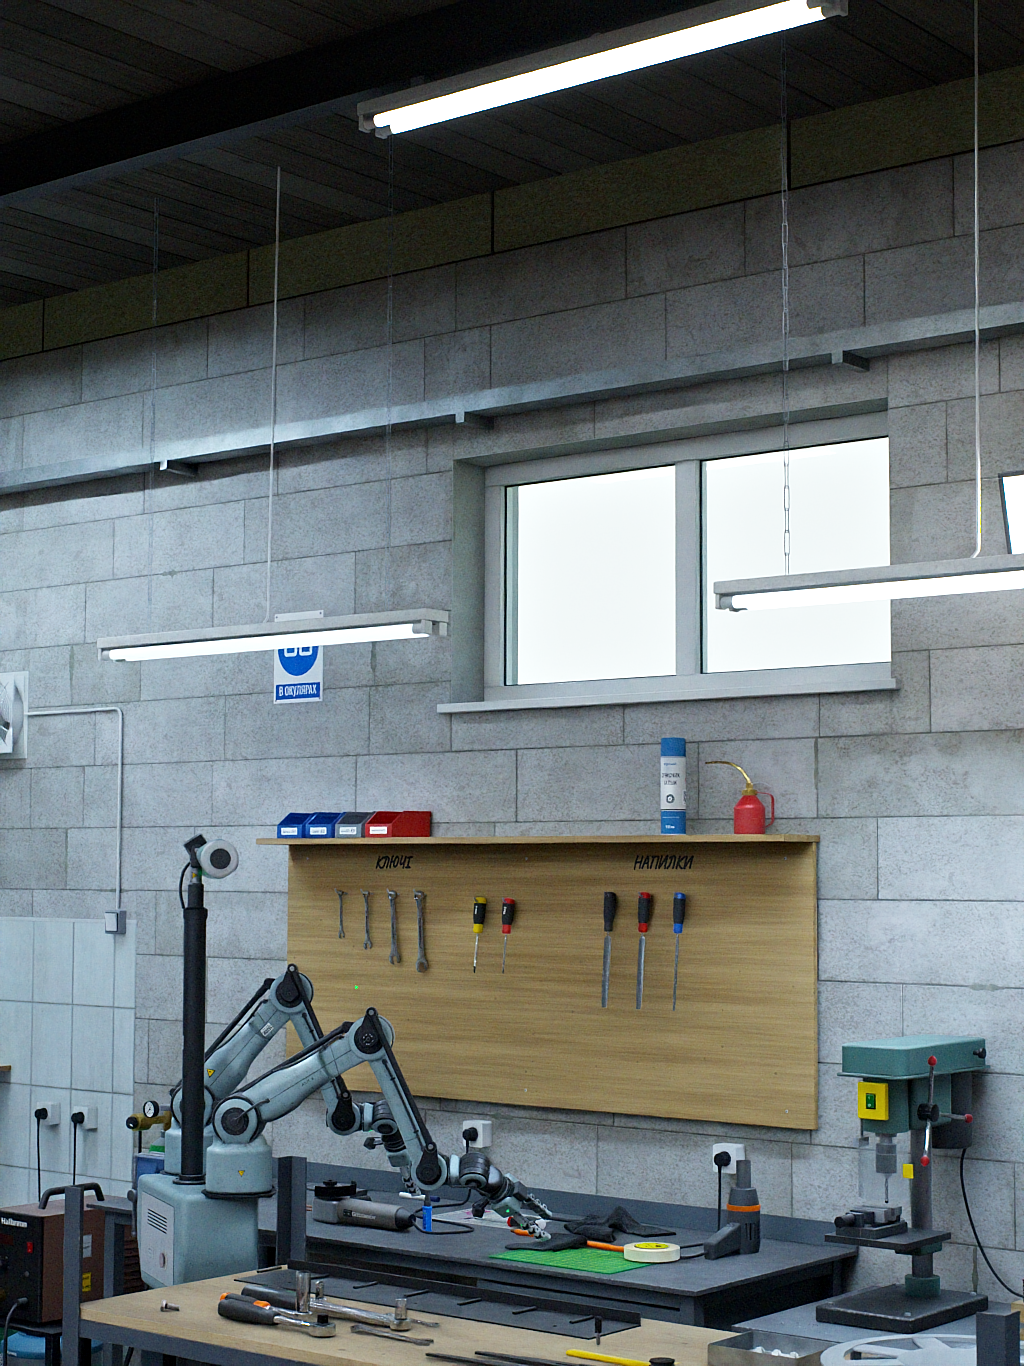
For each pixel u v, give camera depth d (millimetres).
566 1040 5976
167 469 6977
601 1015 5910
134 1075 7071
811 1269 5317
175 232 6795
